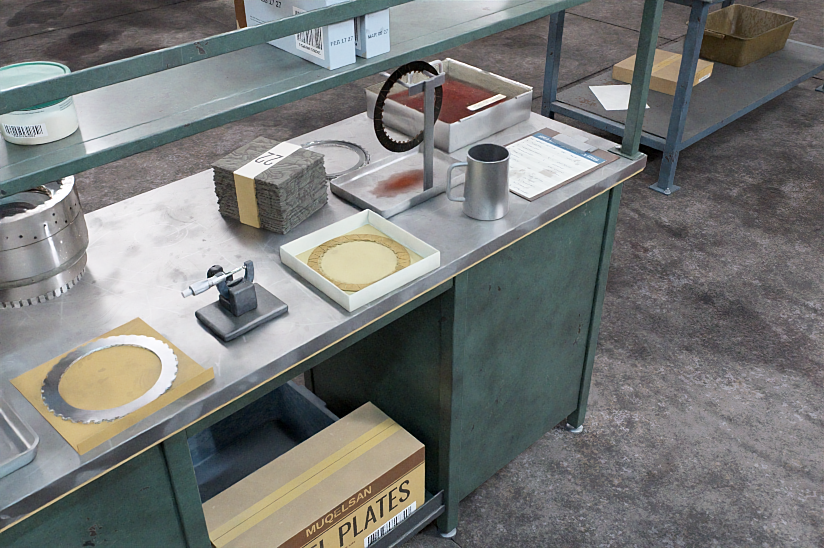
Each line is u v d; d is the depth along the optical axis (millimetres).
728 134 4093
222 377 1274
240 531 1674
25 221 1334
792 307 2904
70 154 958
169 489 1326
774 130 4126
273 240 1606
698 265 3128
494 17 1381
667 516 2154
